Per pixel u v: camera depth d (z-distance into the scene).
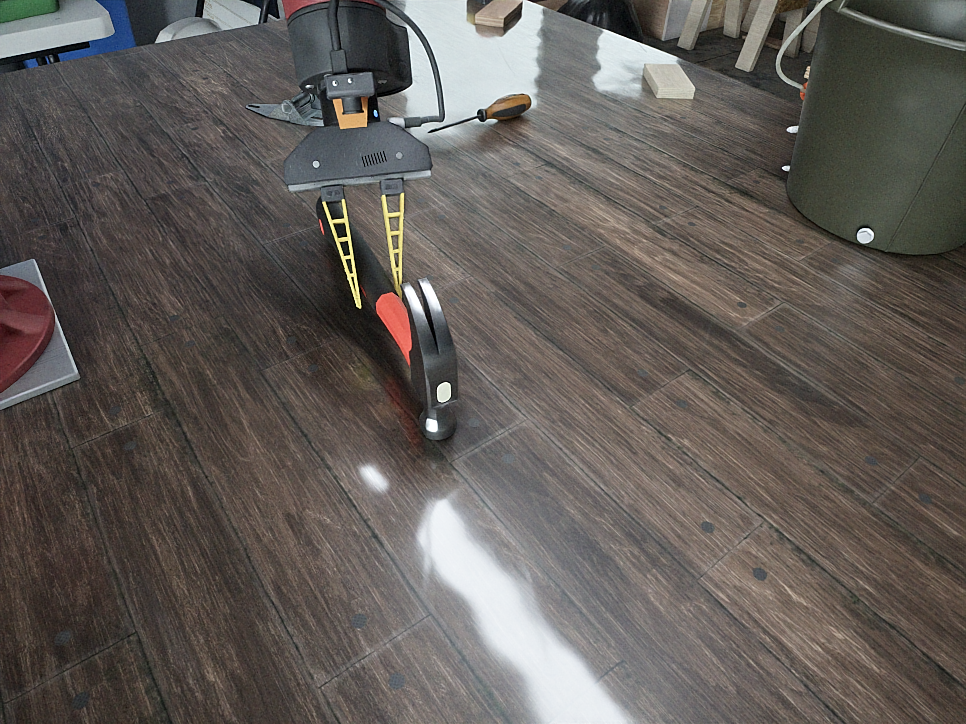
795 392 0.557
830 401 0.550
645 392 0.553
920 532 0.457
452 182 0.810
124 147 0.864
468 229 0.732
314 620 0.401
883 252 0.722
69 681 0.369
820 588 0.424
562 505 0.468
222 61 1.110
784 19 4.068
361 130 0.540
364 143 0.542
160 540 0.438
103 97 0.989
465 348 0.587
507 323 0.614
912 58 0.580
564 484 0.481
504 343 0.593
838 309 0.644
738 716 0.365
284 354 0.575
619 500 0.472
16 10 1.377
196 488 0.470
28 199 0.761
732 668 0.385
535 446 0.507
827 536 0.453
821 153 0.711
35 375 0.537
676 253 0.708
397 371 0.563
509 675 0.380
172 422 0.515
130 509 0.455
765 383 0.564
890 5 0.755
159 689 0.368
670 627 0.403
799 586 0.425
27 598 0.404
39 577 0.415
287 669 0.379
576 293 0.651
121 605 0.403
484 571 0.429
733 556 0.441
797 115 1.001
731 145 0.912
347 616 0.404
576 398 0.545
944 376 0.576
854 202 0.702
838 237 0.742
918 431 0.527
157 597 0.408
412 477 0.482
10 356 0.538
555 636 0.398
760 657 0.390
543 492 0.476
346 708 0.364
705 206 0.784
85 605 0.402
